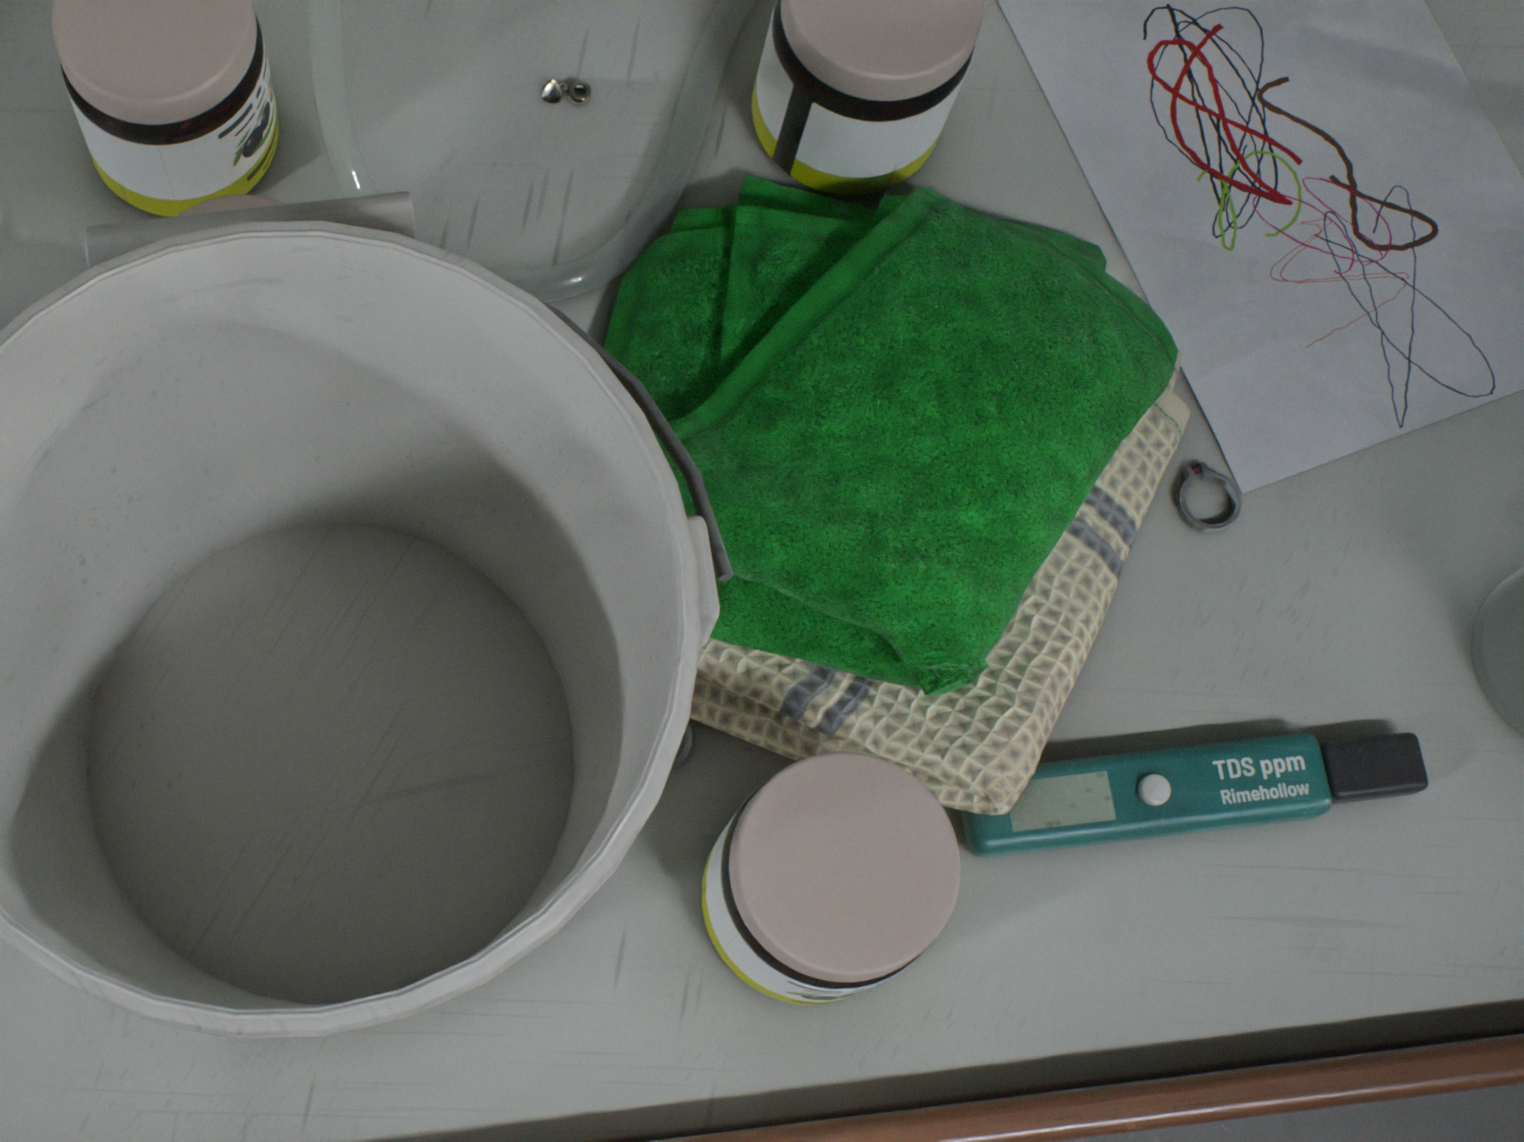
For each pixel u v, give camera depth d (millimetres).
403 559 701
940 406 663
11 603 595
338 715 686
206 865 673
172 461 629
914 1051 662
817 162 719
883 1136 634
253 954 666
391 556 701
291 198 742
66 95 753
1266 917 673
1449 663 695
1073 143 746
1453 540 707
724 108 751
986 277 681
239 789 680
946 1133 634
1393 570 704
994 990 667
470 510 658
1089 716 691
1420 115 749
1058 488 662
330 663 691
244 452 643
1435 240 736
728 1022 665
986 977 668
